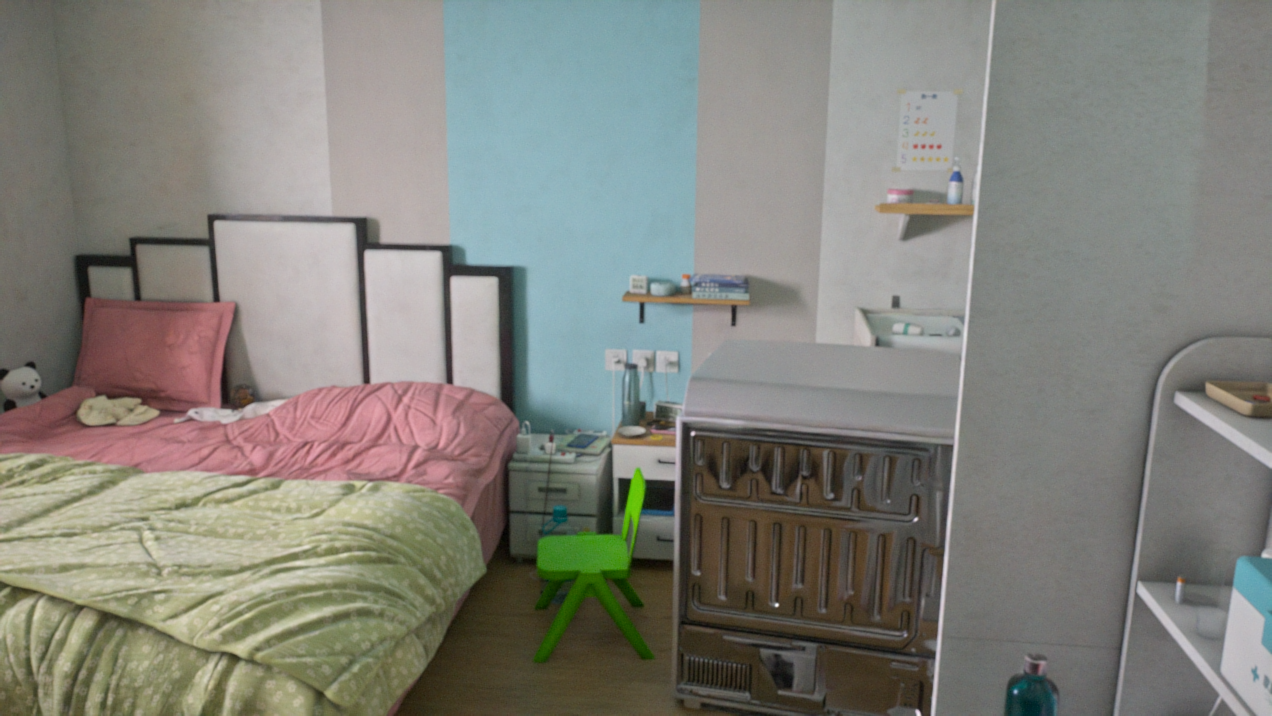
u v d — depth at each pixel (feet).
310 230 13.590
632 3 12.719
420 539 8.836
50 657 7.342
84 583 7.653
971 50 12.380
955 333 12.119
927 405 8.827
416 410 12.313
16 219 13.101
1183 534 5.405
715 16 12.639
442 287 13.611
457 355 13.772
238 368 14.148
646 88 12.928
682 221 13.246
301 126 13.557
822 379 9.375
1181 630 4.954
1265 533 5.353
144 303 14.055
